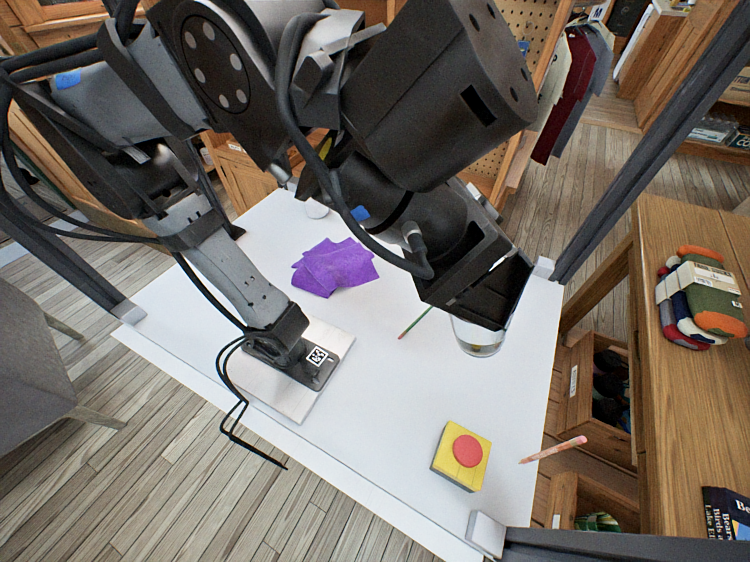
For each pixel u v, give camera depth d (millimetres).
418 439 478
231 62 127
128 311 589
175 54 149
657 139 437
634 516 919
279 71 122
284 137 144
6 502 1124
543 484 1058
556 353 1393
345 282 674
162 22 139
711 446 509
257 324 410
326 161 161
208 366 554
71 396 1058
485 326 265
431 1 93
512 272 217
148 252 2003
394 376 546
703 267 641
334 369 535
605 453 1079
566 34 1513
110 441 1262
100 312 1685
